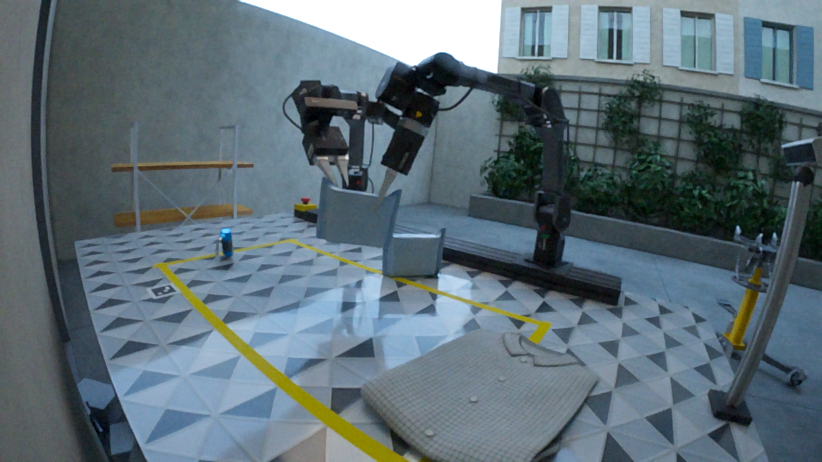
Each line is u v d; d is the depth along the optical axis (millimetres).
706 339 531
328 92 774
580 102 5251
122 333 407
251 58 3303
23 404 132
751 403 1146
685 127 4336
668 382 410
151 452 236
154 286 580
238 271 725
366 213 627
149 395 308
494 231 4909
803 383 1195
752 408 1109
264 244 946
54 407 236
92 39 1916
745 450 252
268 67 3515
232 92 3227
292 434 307
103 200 2331
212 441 273
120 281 569
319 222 622
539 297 738
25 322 222
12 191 260
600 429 331
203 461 246
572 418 355
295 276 740
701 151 4243
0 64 175
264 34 3347
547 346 528
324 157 693
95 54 1979
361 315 596
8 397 109
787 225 278
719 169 4110
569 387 397
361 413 355
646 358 481
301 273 762
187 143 2940
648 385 408
